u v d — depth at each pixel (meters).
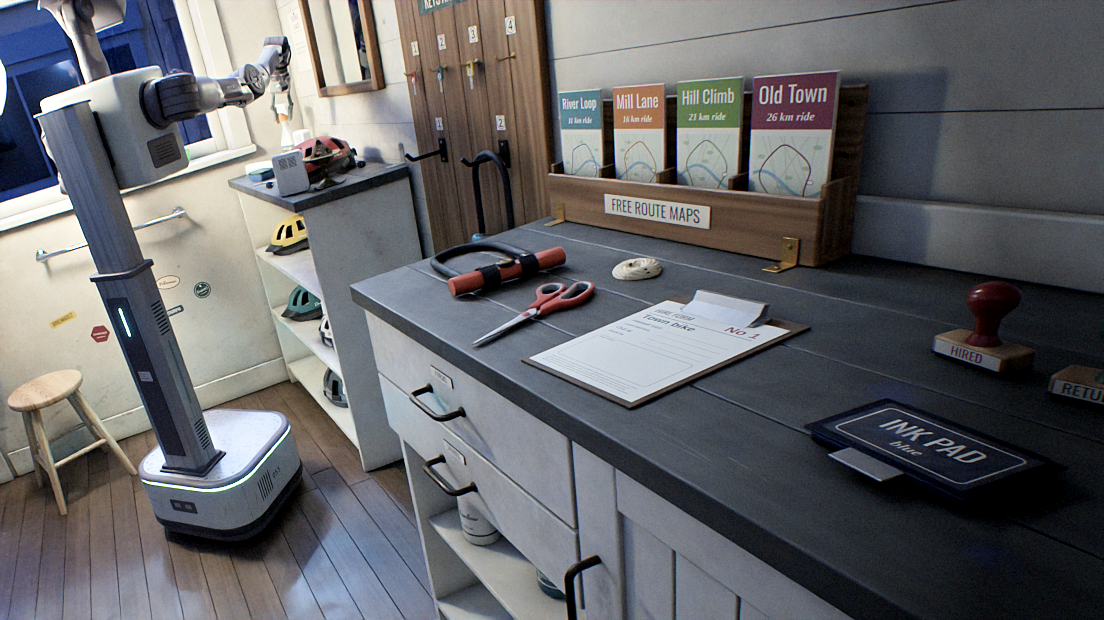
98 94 1.617
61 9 1.636
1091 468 0.443
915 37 0.682
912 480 0.461
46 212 2.500
